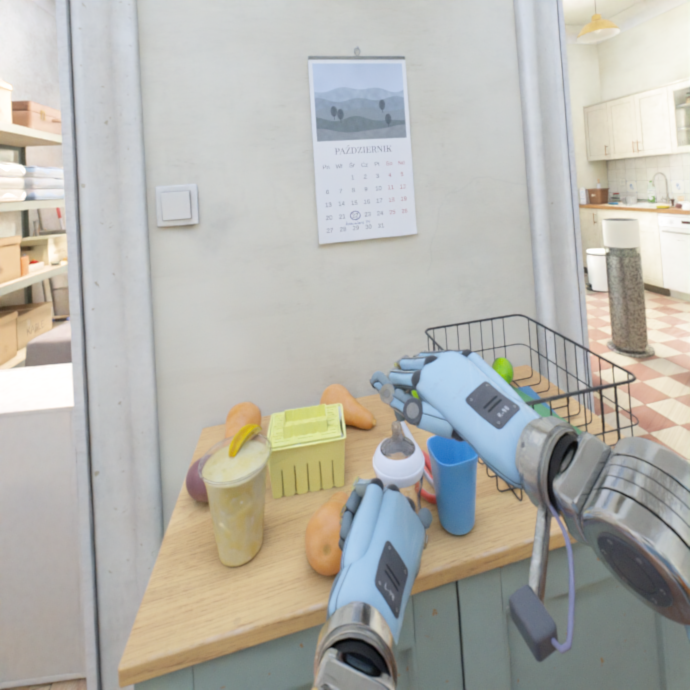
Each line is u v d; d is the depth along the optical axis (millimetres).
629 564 237
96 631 747
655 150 4291
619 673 545
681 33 4251
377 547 362
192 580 486
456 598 489
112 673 756
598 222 4817
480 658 493
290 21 894
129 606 766
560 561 523
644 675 554
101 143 785
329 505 501
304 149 890
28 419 1173
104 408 770
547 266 982
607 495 252
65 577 1155
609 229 2940
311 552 470
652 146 4332
